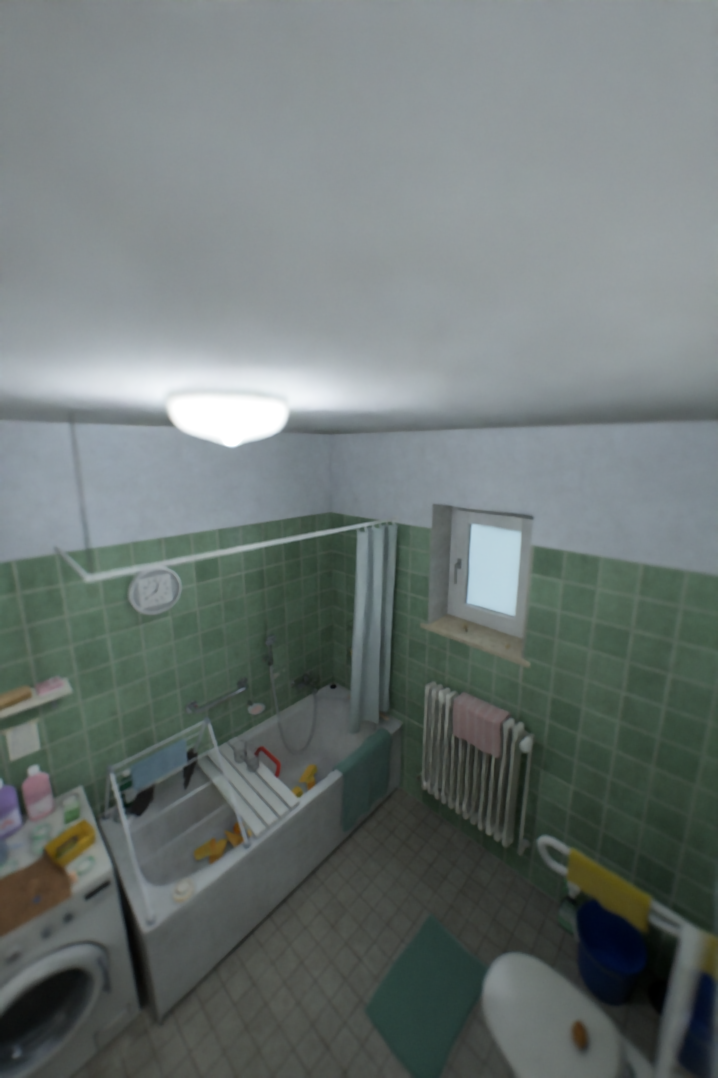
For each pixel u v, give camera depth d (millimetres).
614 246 226
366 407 1085
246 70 121
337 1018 1644
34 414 1266
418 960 1840
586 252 234
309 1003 1690
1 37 108
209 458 2194
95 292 294
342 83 125
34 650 1705
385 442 2487
